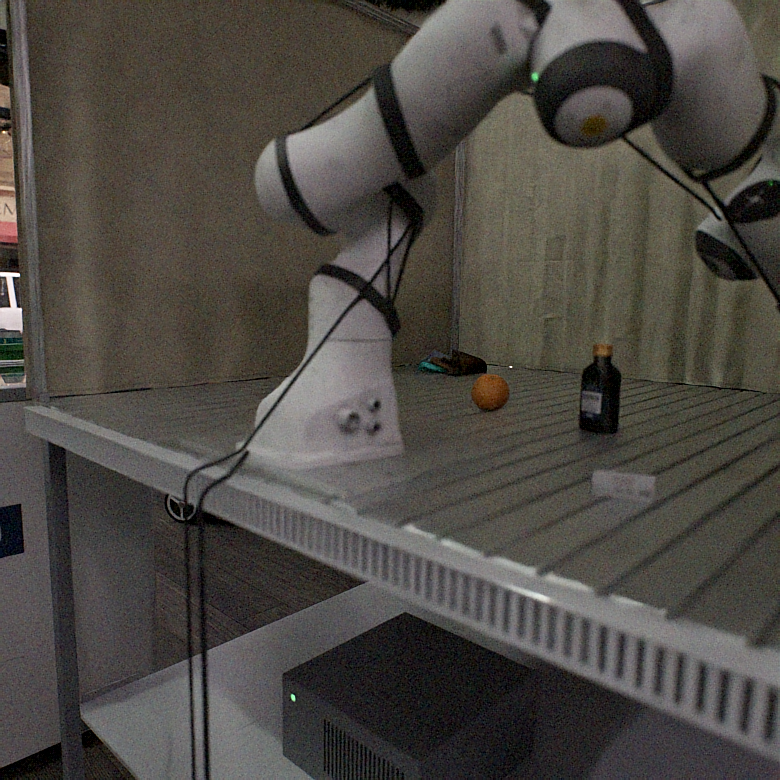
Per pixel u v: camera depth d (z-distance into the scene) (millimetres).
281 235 1630
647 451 902
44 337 1248
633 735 1279
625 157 1726
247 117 1508
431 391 1445
